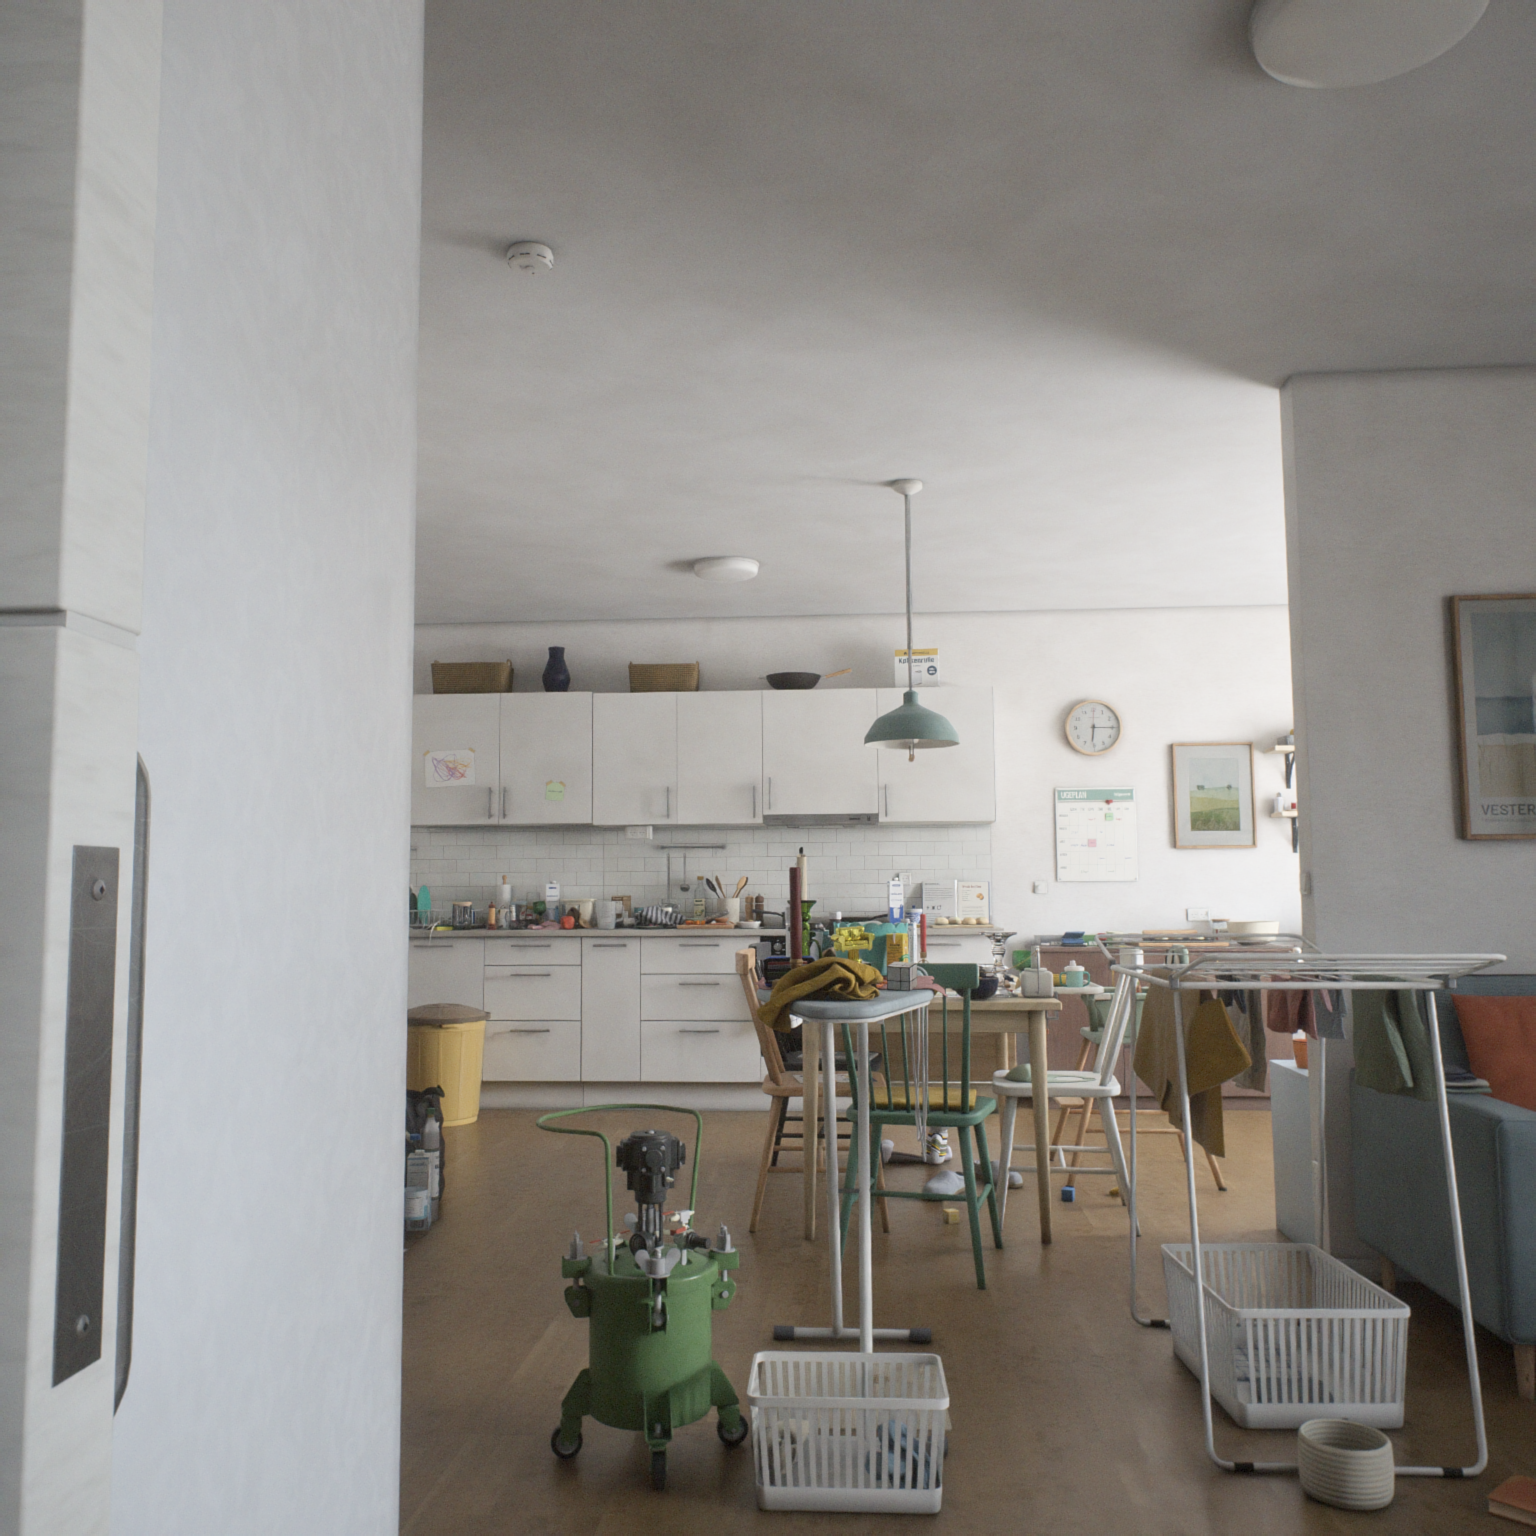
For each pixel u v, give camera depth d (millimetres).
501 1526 2293
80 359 362
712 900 7233
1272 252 3181
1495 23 2343
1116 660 7183
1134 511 5355
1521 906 3754
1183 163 2788
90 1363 359
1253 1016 3078
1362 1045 2883
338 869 884
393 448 1000
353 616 917
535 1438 2661
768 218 3005
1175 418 4299
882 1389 2548
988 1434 2667
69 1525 350
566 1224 4377
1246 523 5541
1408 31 2277
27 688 351
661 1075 6601
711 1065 6586
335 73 898
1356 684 3845
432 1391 2916
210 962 710
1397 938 3773
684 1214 2590
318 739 855
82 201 364
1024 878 7118
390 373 996
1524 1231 2807
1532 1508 2279
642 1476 2485
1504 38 2384
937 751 6886
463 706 7105
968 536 5717
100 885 365
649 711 7024
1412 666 3837
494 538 5701
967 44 2391
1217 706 7119
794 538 5732
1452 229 3075
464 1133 6049
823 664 7307
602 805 6999
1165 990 2932
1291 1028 2707
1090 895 7083
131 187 389
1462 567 3850
